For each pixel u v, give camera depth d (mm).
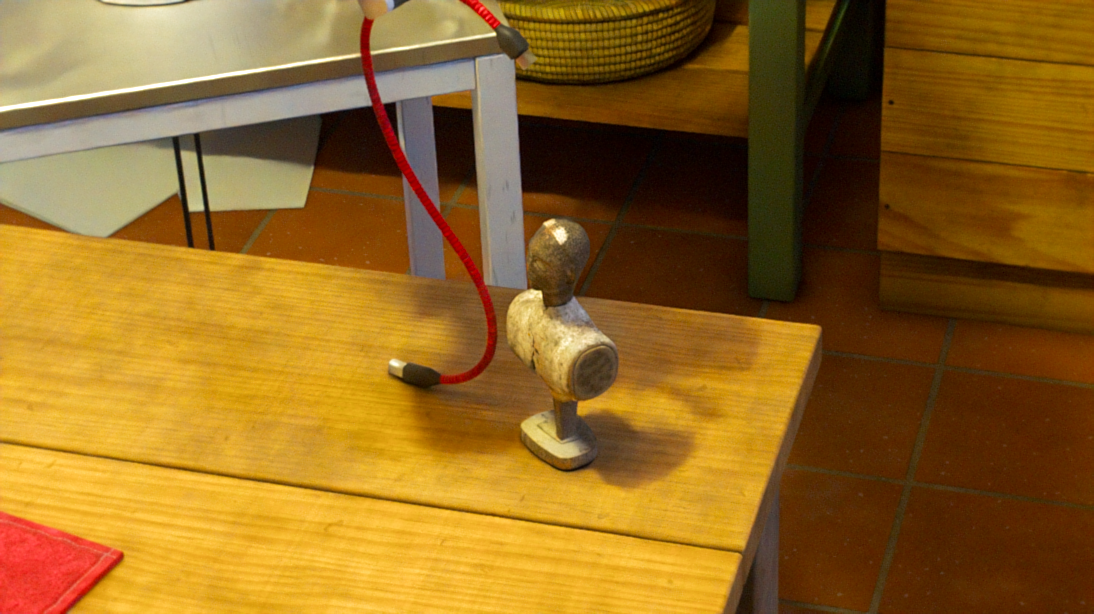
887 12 2639
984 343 2818
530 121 3301
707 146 3224
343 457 1317
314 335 1417
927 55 2653
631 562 1233
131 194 3172
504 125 1690
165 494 1297
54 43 1667
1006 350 2804
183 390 1376
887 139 2723
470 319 1423
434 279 1461
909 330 2847
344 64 1636
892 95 2692
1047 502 2572
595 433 1325
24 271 1489
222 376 1386
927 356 2801
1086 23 2580
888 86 2687
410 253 2164
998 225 2743
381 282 1461
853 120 3264
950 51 2643
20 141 1610
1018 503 2570
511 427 1333
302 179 3191
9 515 1281
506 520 1266
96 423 1354
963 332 2838
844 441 2674
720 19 3044
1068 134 2657
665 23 2870
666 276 2965
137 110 1620
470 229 3076
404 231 3080
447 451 1318
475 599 1215
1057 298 2808
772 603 1476
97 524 1278
